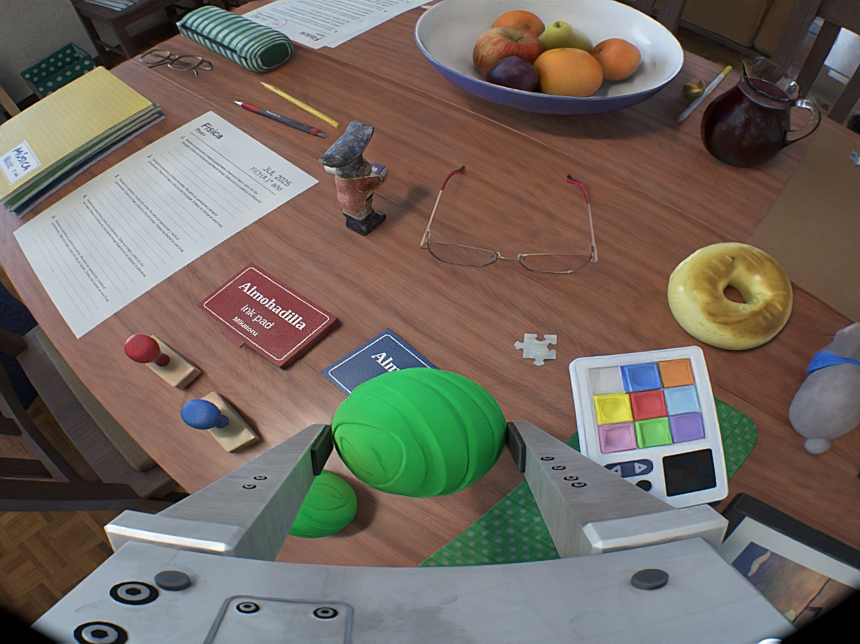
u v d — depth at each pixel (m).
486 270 0.464
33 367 0.709
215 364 0.417
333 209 0.514
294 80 0.650
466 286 0.455
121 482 0.596
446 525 0.328
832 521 0.283
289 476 0.136
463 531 0.322
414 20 0.734
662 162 0.537
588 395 0.366
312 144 0.572
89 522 0.899
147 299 0.458
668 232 0.480
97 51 1.907
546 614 0.056
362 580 0.069
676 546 0.072
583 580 0.065
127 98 0.601
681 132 0.566
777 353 0.393
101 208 0.531
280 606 0.059
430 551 0.314
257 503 0.112
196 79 0.670
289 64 0.675
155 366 0.396
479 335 0.426
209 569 0.069
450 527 0.326
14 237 0.513
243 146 0.576
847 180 0.509
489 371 0.406
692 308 0.392
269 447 0.371
